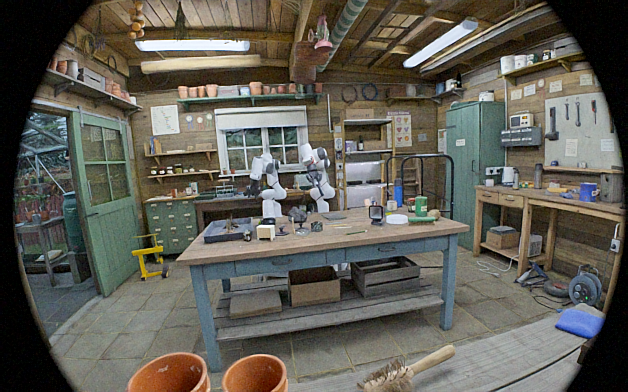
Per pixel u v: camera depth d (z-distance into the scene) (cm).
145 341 190.0
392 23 266.9
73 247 288.8
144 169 369.4
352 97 407.7
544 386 45.7
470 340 173.0
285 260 155.8
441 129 430.2
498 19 234.9
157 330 204.8
